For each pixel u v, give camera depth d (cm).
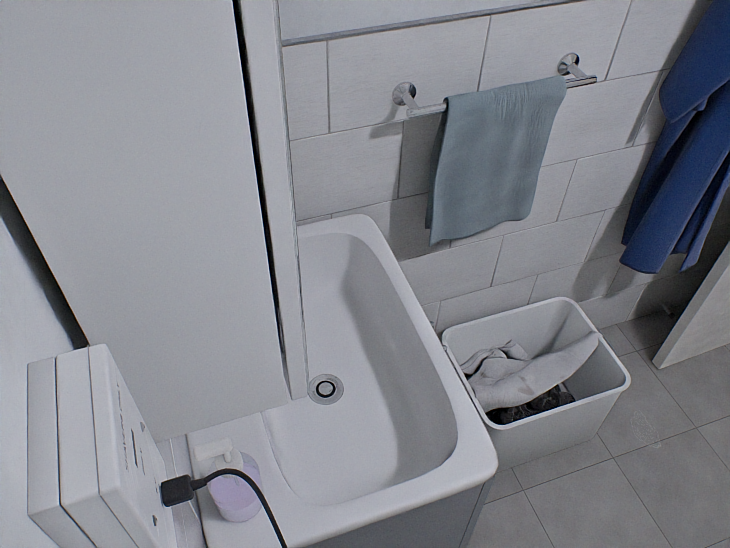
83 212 35.2
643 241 157.1
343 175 125.2
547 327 194.2
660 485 178.2
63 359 32.7
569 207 158.7
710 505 174.6
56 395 31.5
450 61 114.2
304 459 106.5
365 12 102.9
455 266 160.2
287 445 107.7
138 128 32.7
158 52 30.2
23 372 31.7
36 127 30.8
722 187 142.7
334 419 112.0
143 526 31.8
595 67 127.5
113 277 39.4
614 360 170.6
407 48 109.2
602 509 173.2
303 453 107.2
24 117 30.2
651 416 192.9
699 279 213.6
